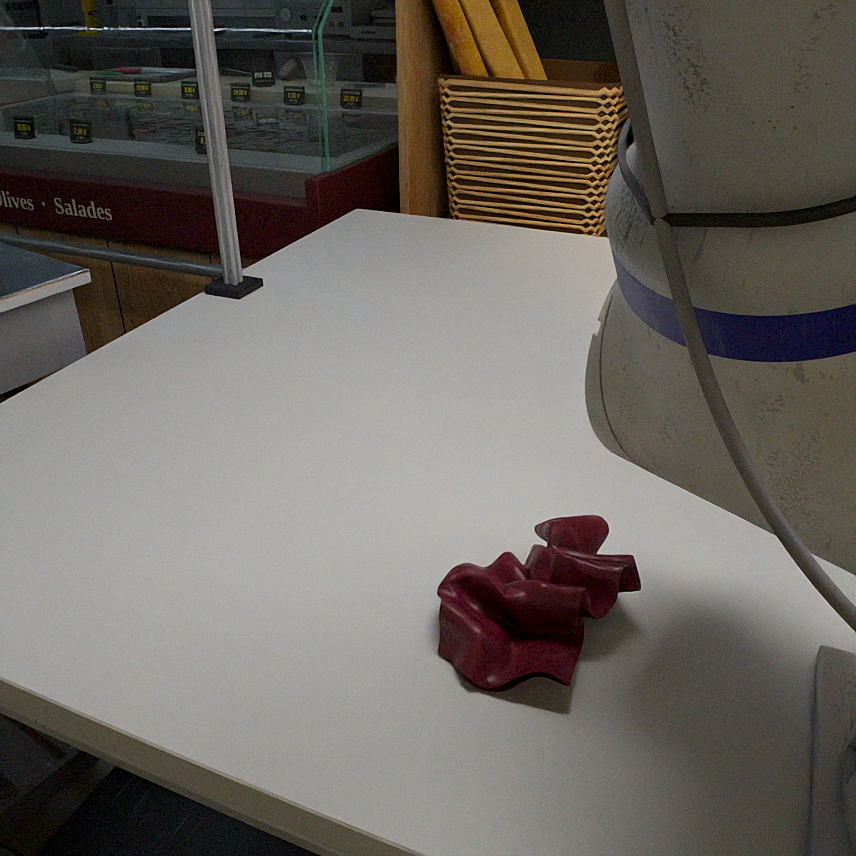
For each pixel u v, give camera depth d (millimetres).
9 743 1248
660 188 307
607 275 1204
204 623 583
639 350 401
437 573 629
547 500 712
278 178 1595
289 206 1549
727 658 550
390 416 842
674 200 326
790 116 272
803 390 340
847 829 425
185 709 515
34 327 979
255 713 513
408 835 440
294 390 893
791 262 301
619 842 435
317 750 489
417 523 684
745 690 526
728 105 277
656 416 422
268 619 586
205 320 1065
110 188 1710
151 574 629
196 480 742
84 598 605
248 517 693
